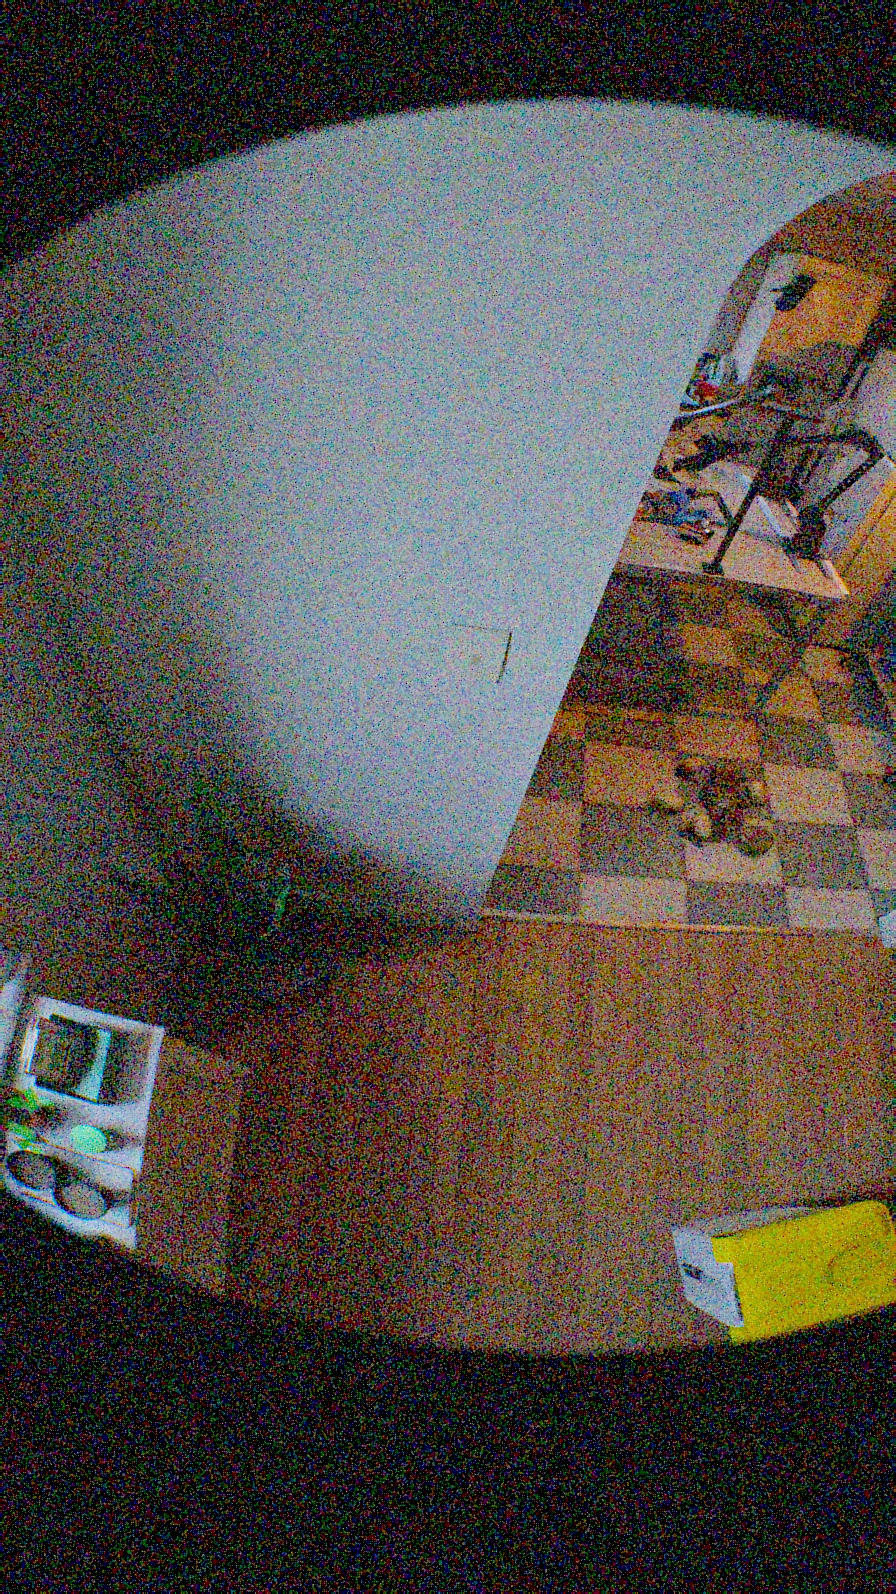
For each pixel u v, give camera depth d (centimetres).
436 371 55.4
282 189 35.3
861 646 292.8
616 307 49.2
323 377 55.3
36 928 85.7
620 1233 116.2
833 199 213.4
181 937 153.7
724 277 45.6
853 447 260.4
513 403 58.8
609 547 74.3
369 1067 143.4
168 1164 76.6
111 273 40.3
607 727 247.5
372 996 158.8
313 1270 93.4
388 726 103.3
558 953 178.8
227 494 67.2
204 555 74.7
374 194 37.2
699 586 333.3
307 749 109.2
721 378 307.0
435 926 178.2
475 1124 136.5
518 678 93.4
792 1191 129.4
